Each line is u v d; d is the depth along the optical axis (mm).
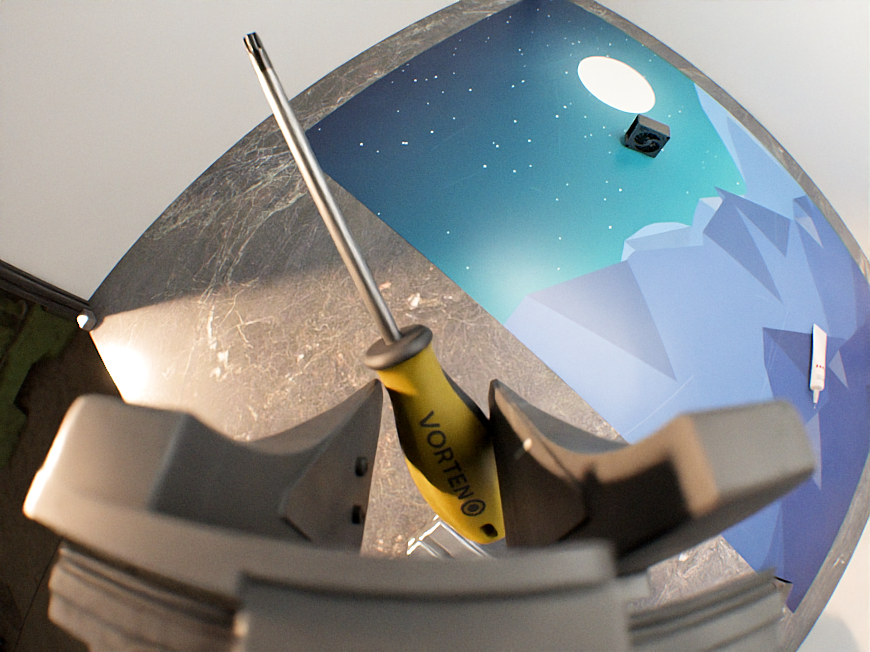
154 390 347
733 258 382
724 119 442
